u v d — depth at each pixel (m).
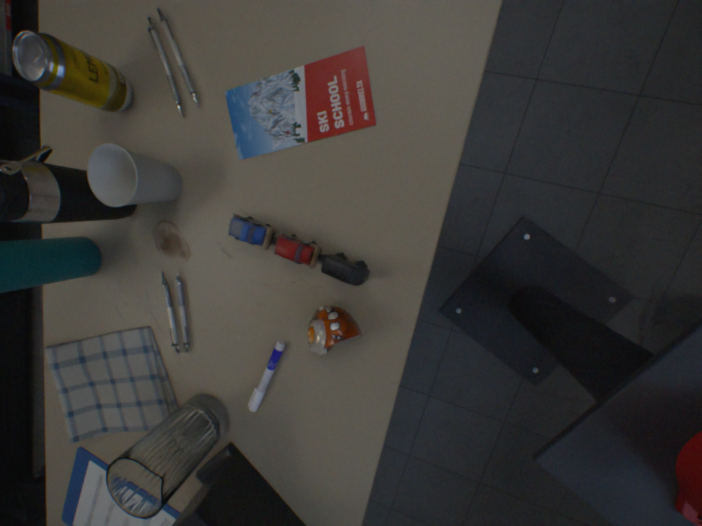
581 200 0.981
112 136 0.480
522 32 0.943
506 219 1.041
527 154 0.994
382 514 1.352
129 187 0.439
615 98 0.918
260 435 0.512
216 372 0.511
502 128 0.998
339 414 0.470
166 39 0.433
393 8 0.362
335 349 0.453
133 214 0.496
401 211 0.398
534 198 1.011
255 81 0.411
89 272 0.513
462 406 1.186
